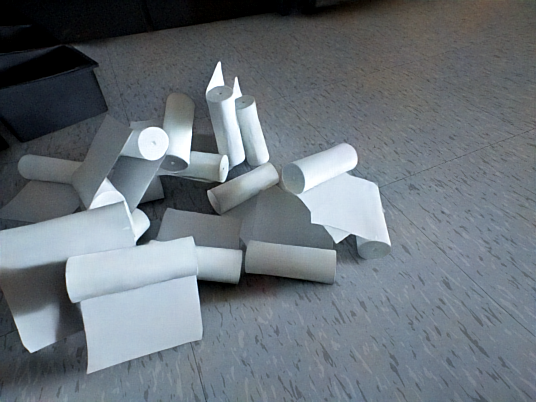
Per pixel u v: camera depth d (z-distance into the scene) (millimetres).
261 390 279
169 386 283
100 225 279
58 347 310
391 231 397
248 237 394
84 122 586
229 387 281
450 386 280
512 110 581
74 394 283
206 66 748
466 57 743
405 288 343
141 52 810
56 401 281
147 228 372
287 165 343
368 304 331
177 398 277
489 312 324
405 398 274
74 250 273
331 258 327
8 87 484
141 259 265
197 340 309
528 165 477
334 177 396
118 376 290
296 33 885
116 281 256
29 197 451
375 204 382
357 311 326
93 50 820
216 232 390
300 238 368
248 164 496
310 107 612
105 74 724
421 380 283
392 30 880
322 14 992
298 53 791
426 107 599
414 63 732
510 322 318
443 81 668
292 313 325
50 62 603
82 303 273
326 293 340
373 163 490
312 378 285
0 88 480
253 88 670
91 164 359
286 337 309
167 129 380
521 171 469
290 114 596
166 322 300
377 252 356
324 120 579
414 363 292
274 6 1012
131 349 287
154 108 618
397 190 447
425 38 832
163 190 457
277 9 1004
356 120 575
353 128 558
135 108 619
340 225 341
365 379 284
